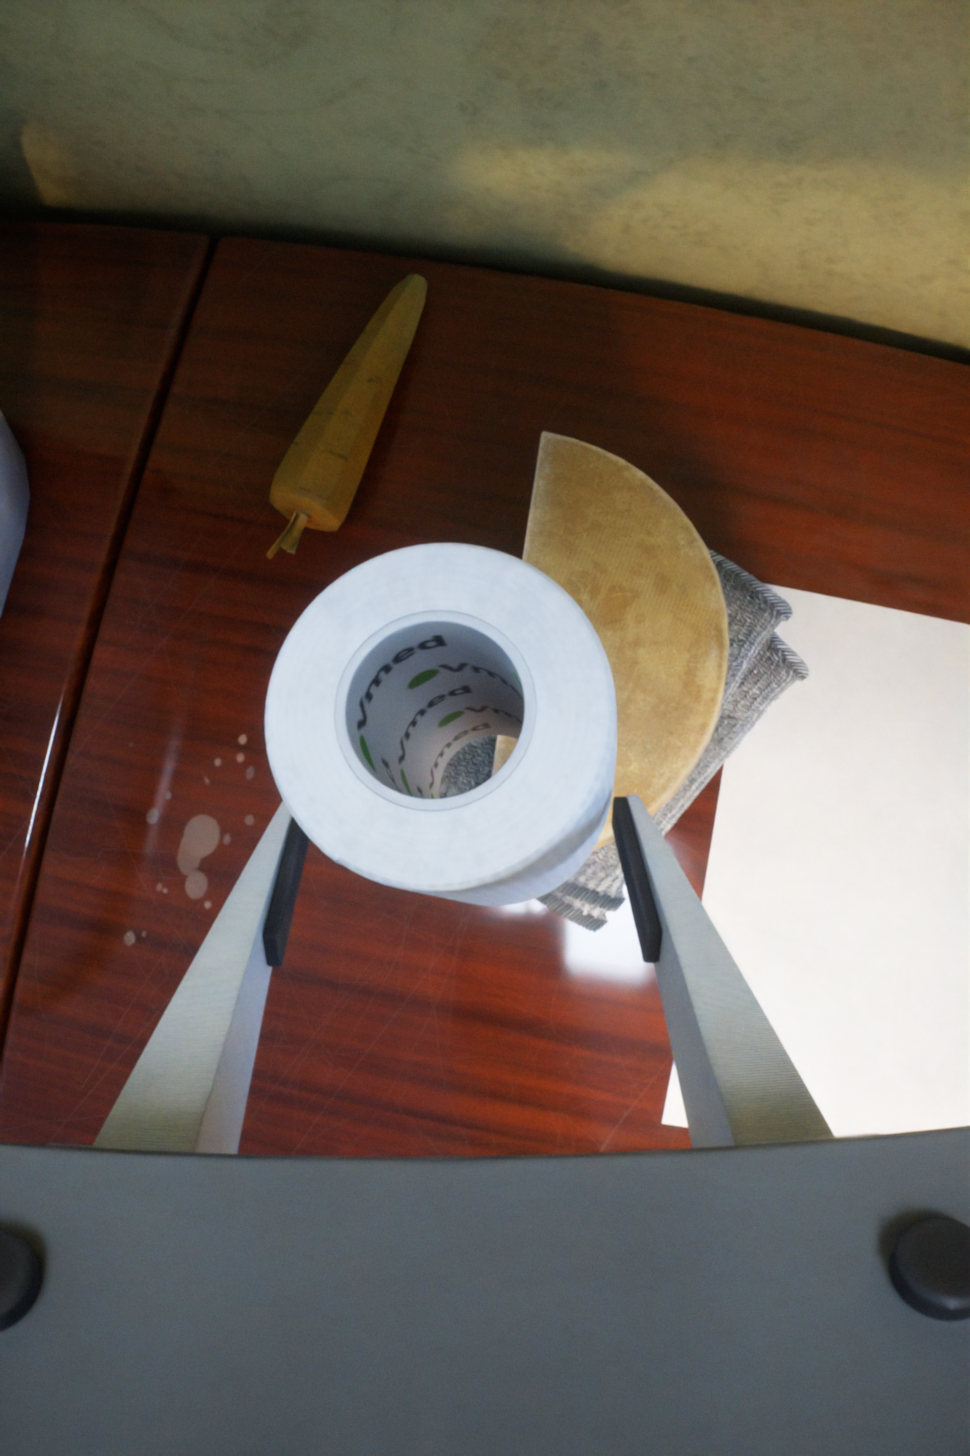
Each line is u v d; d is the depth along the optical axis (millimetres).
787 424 402
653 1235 54
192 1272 51
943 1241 51
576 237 408
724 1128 91
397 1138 359
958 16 253
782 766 378
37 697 391
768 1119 90
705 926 120
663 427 403
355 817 121
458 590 125
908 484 396
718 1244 53
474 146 362
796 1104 92
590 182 371
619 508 315
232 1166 58
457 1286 51
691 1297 50
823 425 401
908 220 348
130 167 407
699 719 305
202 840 380
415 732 164
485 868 118
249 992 113
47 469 408
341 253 421
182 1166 58
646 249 406
